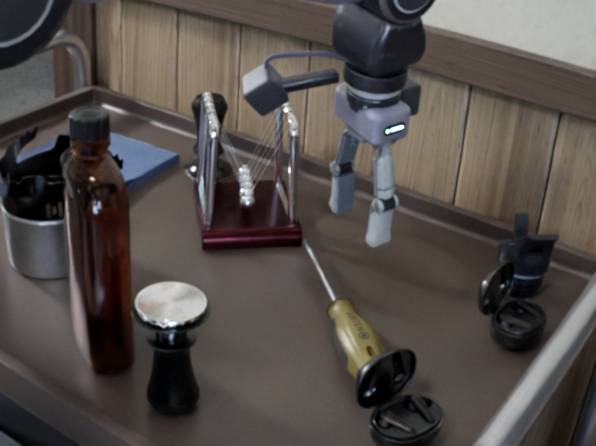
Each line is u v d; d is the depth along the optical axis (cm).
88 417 64.3
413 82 64.8
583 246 96.6
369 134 62.8
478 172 101.0
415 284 87.6
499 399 72.6
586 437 96.9
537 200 98.0
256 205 96.0
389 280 88.0
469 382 74.4
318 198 102.5
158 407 67.6
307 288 85.8
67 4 40.5
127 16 123.3
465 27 95.1
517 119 95.7
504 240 87.1
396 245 94.2
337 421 69.2
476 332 81.0
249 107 116.9
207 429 67.4
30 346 74.7
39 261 82.9
